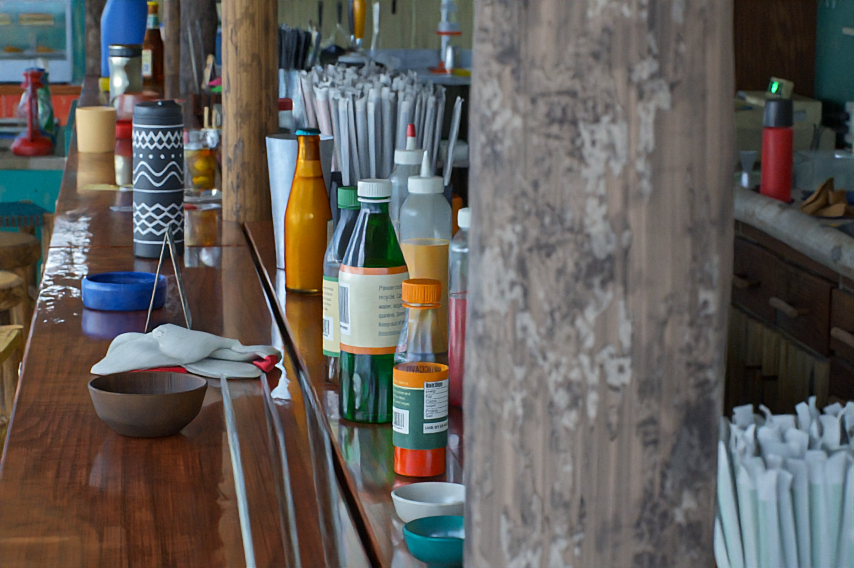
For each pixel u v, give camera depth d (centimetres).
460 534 167.5
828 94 719.0
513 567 96.1
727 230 96.0
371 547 173.0
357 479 190.6
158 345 235.0
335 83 335.4
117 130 476.2
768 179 550.4
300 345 250.3
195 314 268.9
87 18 891.7
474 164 96.3
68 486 187.4
